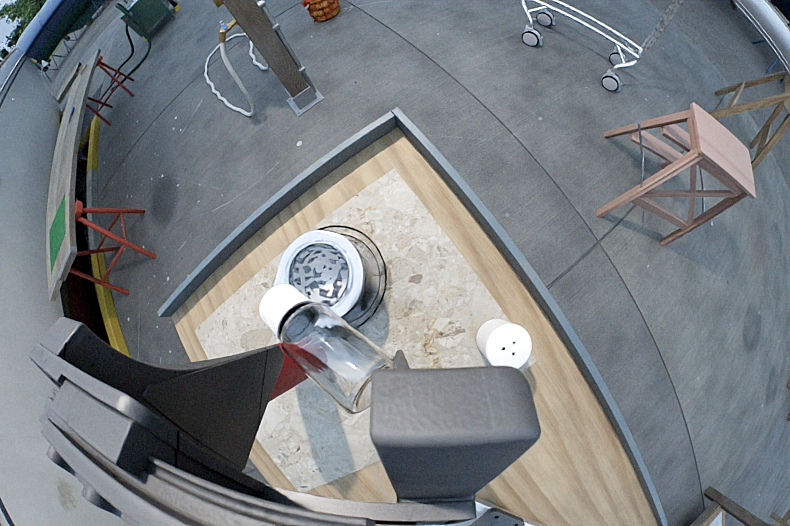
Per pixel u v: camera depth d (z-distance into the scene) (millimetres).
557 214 1126
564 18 1246
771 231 899
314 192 387
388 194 373
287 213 388
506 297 344
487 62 1247
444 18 1317
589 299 1070
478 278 349
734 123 1019
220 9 1648
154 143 1472
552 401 321
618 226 1086
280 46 902
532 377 328
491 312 342
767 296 867
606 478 290
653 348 998
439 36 1299
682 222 820
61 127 944
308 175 360
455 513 52
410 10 1351
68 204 735
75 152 825
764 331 844
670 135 695
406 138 382
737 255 955
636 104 1134
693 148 533
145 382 56
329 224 377
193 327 387
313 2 1220
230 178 1323
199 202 1333
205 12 1691
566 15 962
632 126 886
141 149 1492
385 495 327
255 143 1330
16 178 606
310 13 1315
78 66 2523
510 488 309
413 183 373
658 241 1051
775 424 654
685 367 952
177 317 393
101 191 1533
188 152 1398
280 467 345
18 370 390
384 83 1288
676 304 1003
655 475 883
